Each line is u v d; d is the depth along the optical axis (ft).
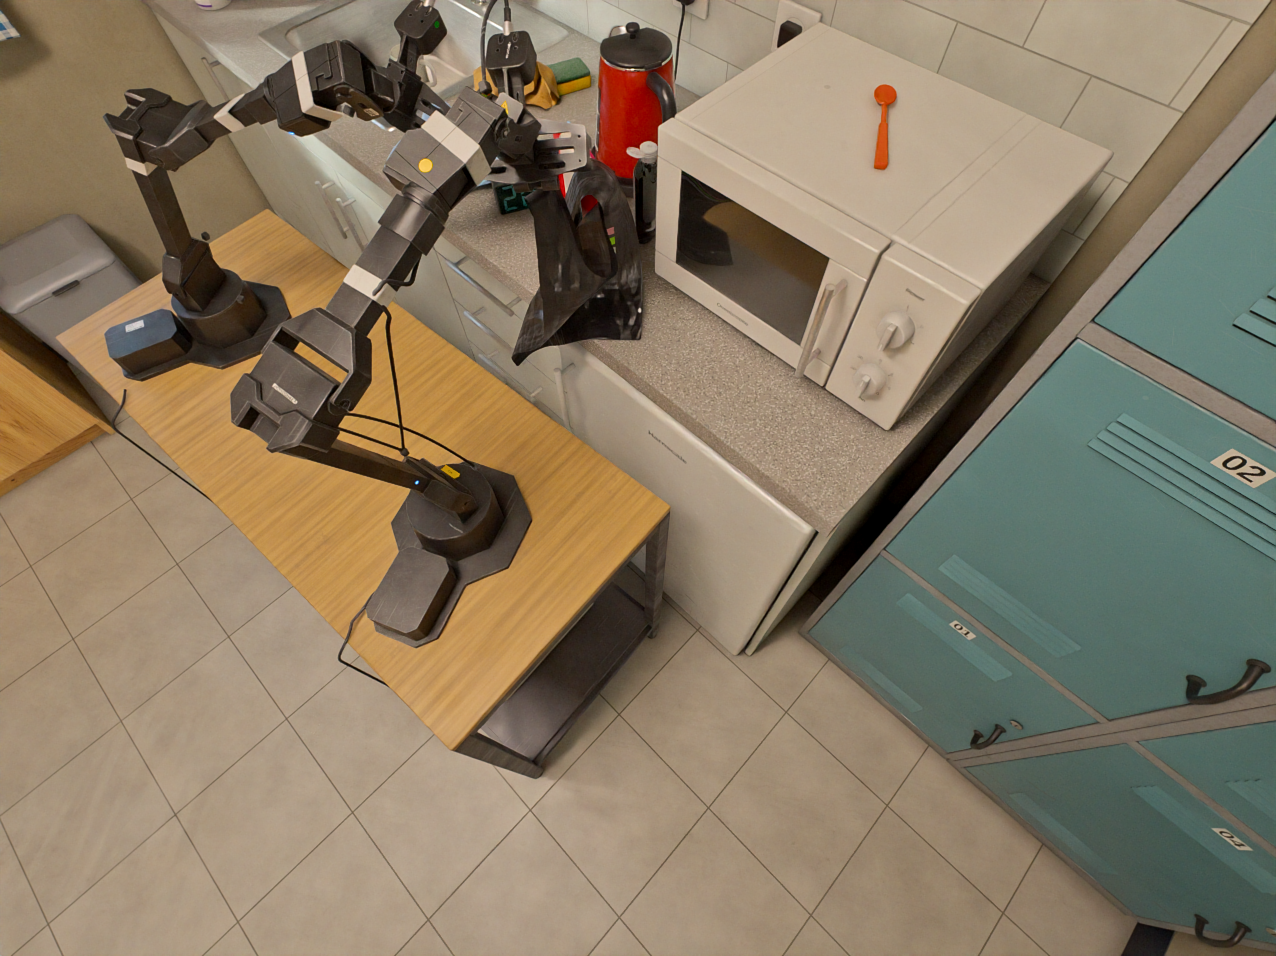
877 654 4.564
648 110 3.415
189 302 3.531
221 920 4.551
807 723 5.146
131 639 5.547
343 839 4.787
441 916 4.546
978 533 2.943
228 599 5.713
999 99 3.030
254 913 4.569
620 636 5.018
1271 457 1.827
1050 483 2.457
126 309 3.970
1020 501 2.628
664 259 3.293
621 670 5.368
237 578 5.809
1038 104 2.930
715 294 3.176
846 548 5.879
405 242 1.901
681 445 3.325
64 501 6.219
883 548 3.608
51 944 4.494
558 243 2.777
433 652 2.910
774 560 3.425
